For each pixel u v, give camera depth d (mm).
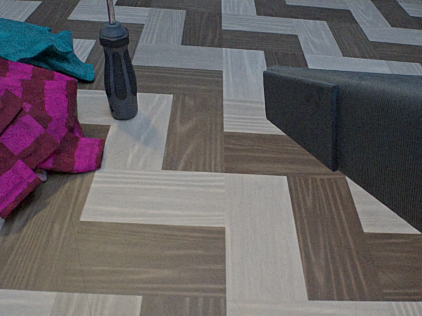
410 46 579
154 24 563
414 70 523
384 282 278
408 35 609
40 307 246
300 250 293
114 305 251
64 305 248
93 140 355
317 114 65
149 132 382
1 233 284
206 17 595
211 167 353
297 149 380
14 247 276
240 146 377
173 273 271
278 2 666
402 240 307
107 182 330
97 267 270
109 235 291
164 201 319
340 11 659
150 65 477
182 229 300
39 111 311
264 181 345
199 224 305
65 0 606
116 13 582
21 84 313
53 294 253
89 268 269
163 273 271
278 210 321
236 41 542
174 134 383
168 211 312
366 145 54
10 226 289
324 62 517
